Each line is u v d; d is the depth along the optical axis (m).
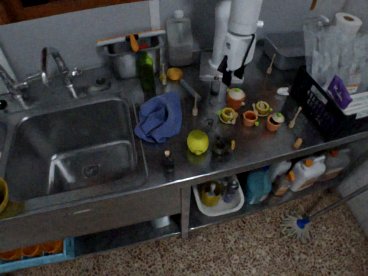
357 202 1.521
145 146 0.875
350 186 1.565
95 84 1.063
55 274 1.326
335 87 0.823
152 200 0.893
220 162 0.838
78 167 1.161
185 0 1.029
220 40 1.016
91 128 1.135
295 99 1.032
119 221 0.976
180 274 1.358
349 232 1.499
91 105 1.030
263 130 0.929
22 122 0.957
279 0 1.139
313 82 0.892
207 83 1.093
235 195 1.453
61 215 0.800
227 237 1.498
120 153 1.215
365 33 1.214
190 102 1.016
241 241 1.481
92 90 1.058
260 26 0.586
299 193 1.492
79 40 1.037
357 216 1.538
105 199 0.751
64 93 1.048
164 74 1.104
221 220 1.388
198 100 1.015
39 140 1.075
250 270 1.371
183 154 0.857
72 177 1.126
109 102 1.047
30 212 0.709
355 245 1.444
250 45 0.619
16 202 0.731
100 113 1.080
